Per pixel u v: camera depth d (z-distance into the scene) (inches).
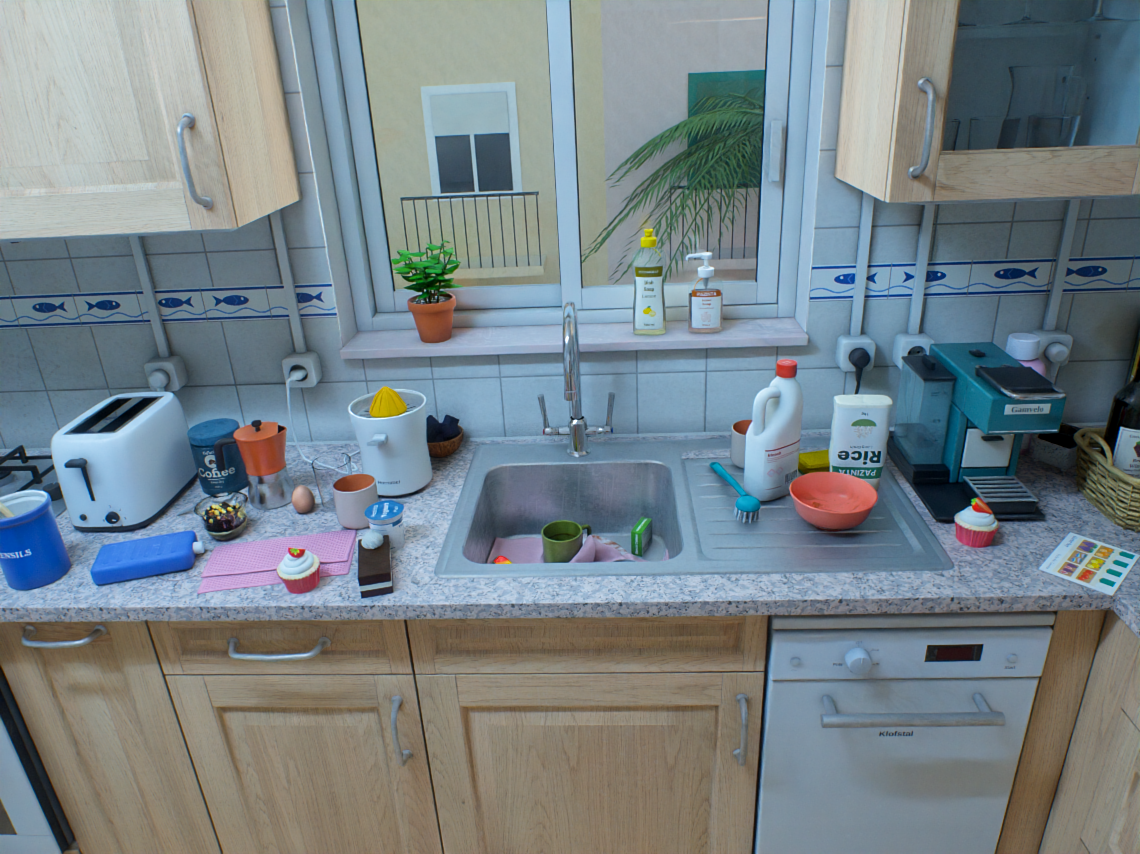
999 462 58.61
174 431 63.95
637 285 66.36
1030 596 48.11
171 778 59.60
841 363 66.04
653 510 67.88
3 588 53.81
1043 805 57.07
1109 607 48.21
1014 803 57.09
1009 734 53.88
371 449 61.06
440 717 55.95
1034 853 59.08
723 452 67.54
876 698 53.07
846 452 59.02
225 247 65.96
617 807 58.88
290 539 57.70
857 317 65.62
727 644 52.72
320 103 65.11
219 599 51.62
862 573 51.00
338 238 68.74
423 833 60.81
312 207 64.34
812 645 51.31
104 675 55.88
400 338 70.44
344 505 57.74
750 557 53.51
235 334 69.04
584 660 53.37
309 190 63.80
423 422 62.13
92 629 54.11
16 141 50.49
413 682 54.76
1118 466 55.75
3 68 48.73
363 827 60.90
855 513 53.40
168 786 59.96
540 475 67.46
